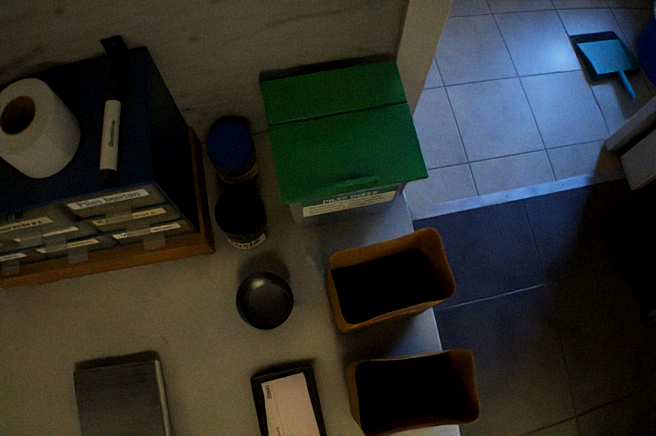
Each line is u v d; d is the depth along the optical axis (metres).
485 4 1.866
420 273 0.638
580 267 1.556
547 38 1.824
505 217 1.606
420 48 0.578
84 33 0.447
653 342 1.475
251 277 0.619
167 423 0.588
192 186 0.624
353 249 0.514
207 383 0.620
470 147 1.679
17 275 0.603
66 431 0.595
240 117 0.678
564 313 1.511
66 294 0.651
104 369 0.604
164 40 0.490
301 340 0.638
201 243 0.618
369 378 0.624
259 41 0.527
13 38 0.420
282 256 0.670
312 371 0.613
